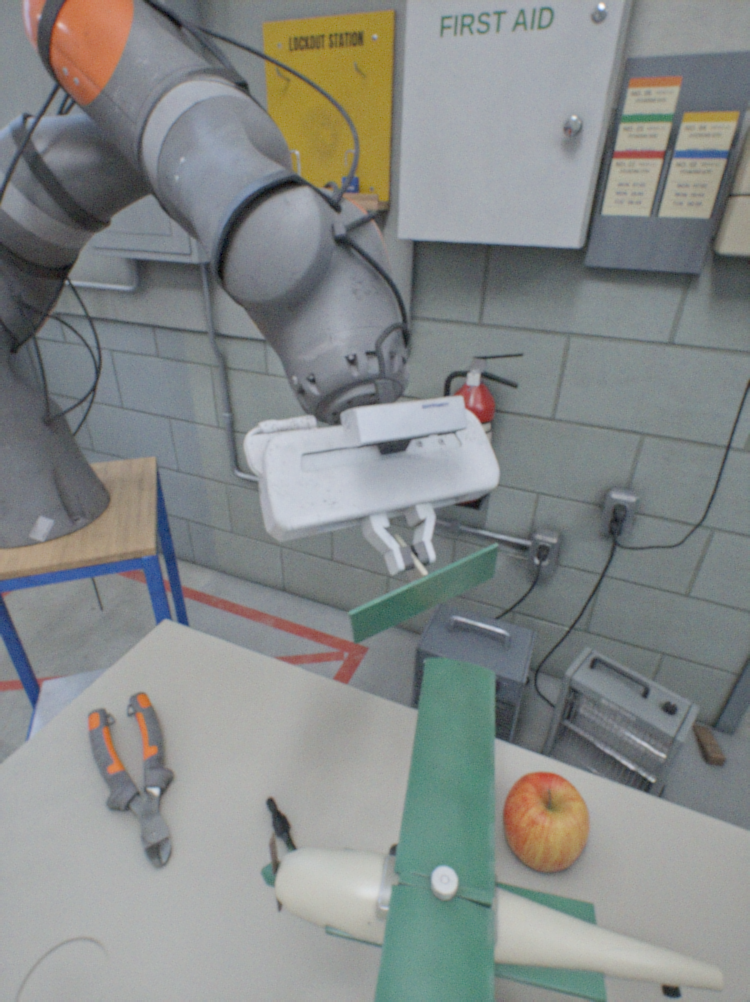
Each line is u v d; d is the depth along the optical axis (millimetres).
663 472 1247
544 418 1300
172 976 419
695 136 942
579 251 1114
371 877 342
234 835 512
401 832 361
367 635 408
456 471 438
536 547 1416
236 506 1862
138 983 415
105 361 1797
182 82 484
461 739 422
